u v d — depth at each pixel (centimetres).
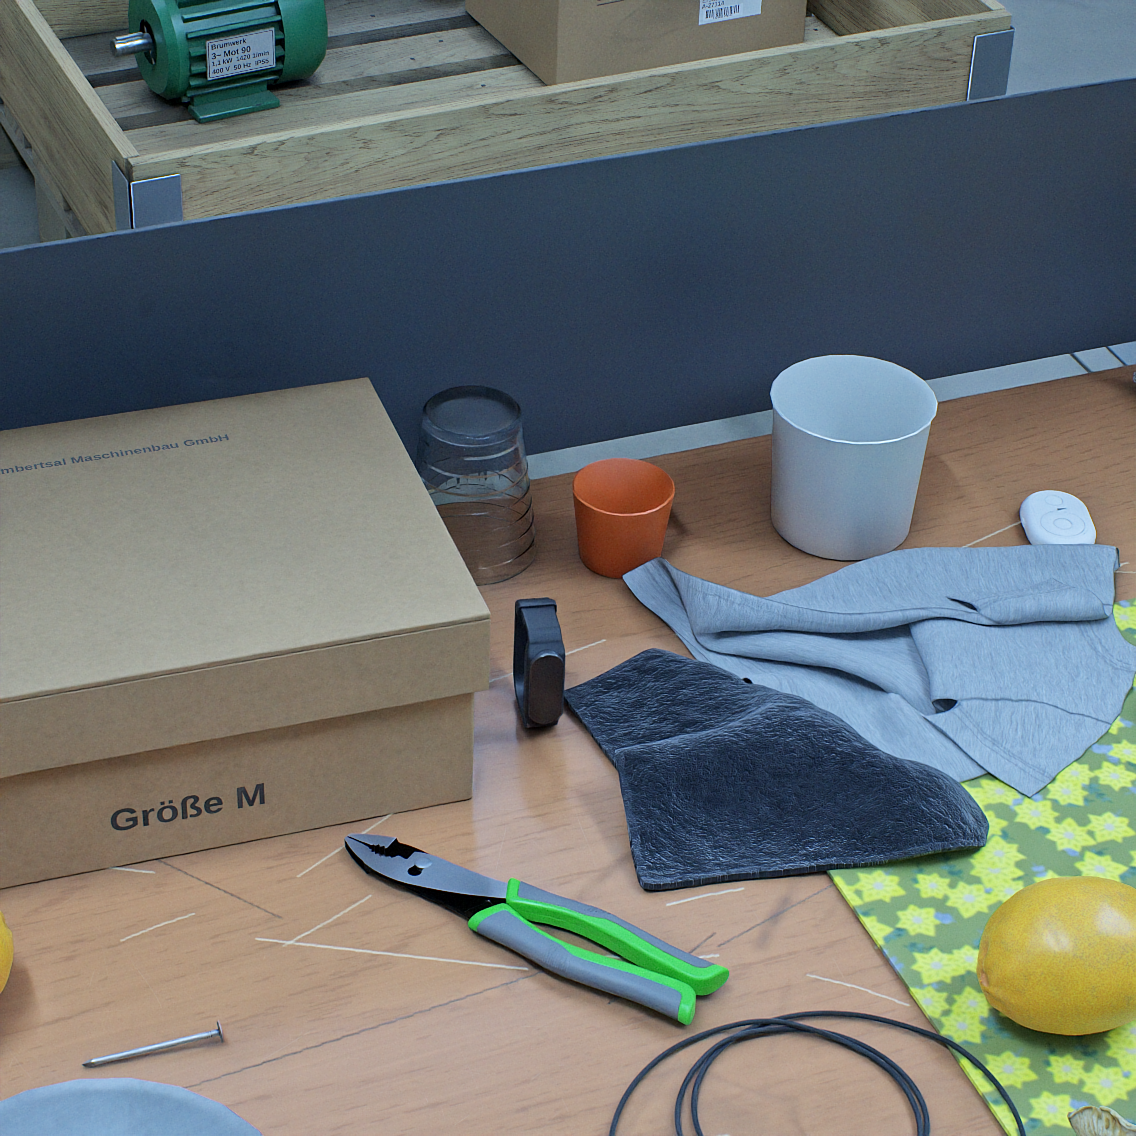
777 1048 128.8
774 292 168.9
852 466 156.7
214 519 140.9
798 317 170.7
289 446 146.7
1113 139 172.1
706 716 145.9
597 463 159.8
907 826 138.7
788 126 350.3
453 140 330.0
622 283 164.2
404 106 372.5
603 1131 124.2
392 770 139.7
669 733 145.5
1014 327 177.9
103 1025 128.5
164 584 136.1
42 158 354.9
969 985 132.1
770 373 172.4
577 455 329.7
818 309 171.0
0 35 362.2
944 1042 128.7
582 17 372.0
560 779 144.2
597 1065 127.5
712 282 166.7
